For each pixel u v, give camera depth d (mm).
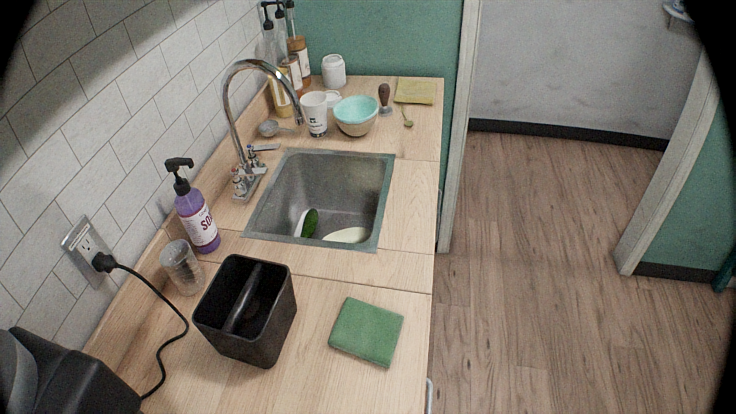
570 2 1978
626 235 1717
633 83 2169
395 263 776
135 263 720
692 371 1382
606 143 2499
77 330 583
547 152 2479
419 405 581
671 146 1354
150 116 723
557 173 2325
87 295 603
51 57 480
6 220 437
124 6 611
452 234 2055
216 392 622
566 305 1691
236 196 937
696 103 1161
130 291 688
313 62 1423
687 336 1494
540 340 1591
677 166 1312
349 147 1077
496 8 2121
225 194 982
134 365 665
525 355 1554
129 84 655
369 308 683
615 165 2337
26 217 473
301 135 1144
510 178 2327
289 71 1208
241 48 1050
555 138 2582
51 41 473
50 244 521
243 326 699
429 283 735
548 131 2566
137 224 718
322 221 1172
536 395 1436
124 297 673
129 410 346
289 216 1102
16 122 435
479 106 2580
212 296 645
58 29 481
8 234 442
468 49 1246
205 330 588
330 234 1066
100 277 625
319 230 1147
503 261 1899
